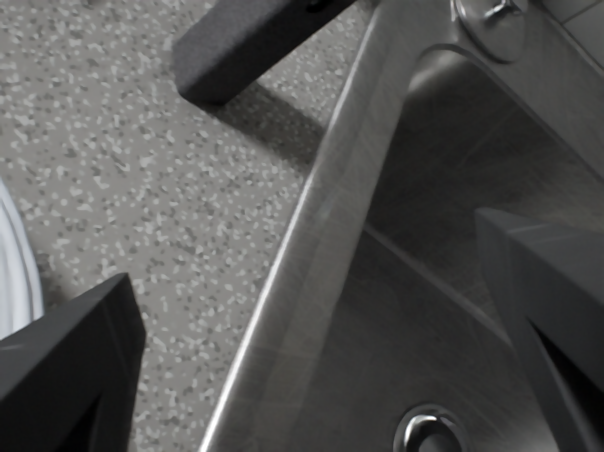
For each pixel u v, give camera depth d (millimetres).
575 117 581
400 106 462
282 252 373
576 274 81
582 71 611
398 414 620
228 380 334
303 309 370
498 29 541
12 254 241
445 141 585
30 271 245
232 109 387
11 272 239
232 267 357
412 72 482
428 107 566
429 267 688
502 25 545
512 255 98
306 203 391
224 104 385
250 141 388
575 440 89
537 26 592
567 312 83
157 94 363
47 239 308
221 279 351
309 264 381
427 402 641
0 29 326
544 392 97
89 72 345
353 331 621
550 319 89
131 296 114
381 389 618
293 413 347
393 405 620
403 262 680
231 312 348
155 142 354
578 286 78
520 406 710
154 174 348
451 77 542
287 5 315
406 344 650
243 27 332
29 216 307
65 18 347
